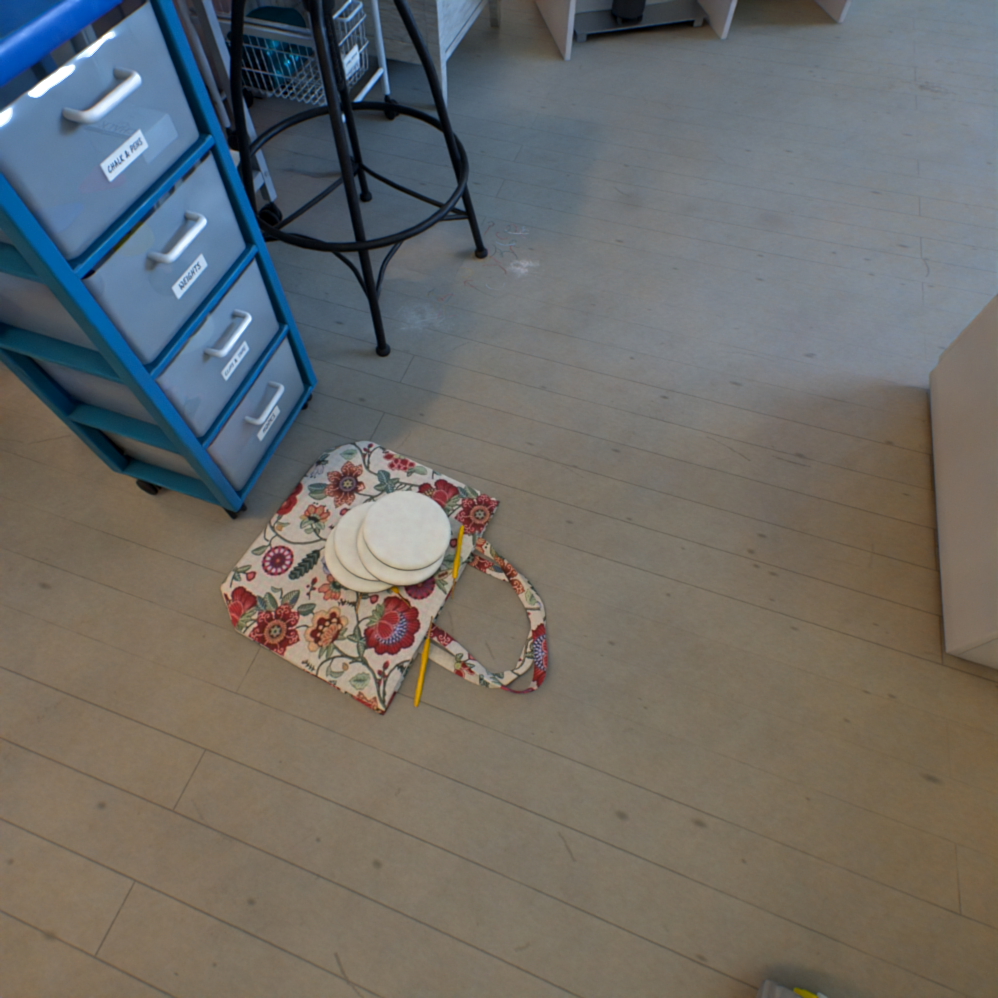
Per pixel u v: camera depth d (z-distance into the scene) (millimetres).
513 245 1468
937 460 1099
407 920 781
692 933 774
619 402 1215
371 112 1774
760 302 1358
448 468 1136
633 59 1915
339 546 968
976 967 758
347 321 1339
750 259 1432
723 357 1275
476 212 1535
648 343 1298
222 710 915
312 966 760
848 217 1505
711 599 999
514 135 1709
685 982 750
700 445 1159
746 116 1742
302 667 937
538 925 778
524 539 1058
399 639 946
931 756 878
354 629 959
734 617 983
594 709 910
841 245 1452
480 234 1399
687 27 2015
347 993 746
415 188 1588
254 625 965
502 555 1042
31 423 1196
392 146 1686
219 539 1063
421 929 777
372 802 849
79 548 1056
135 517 1087
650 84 1838
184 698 925
